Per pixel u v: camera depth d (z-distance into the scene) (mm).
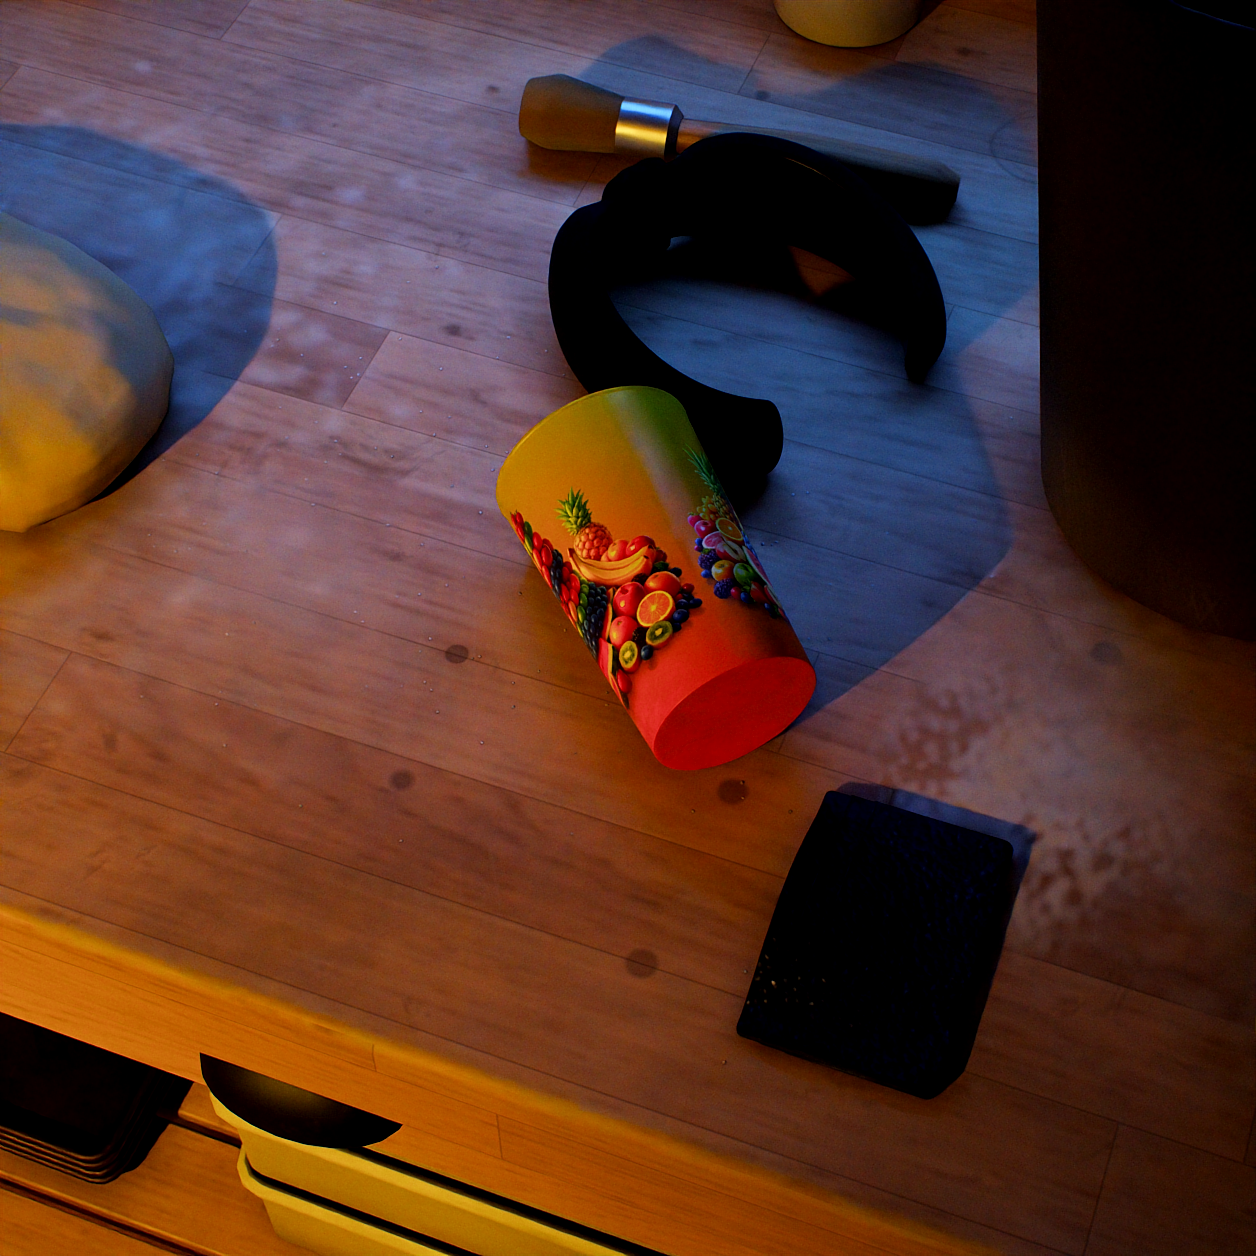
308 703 849
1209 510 807
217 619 874
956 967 775
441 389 949
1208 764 835
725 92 1068
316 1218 1362
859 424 938
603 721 845
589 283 915
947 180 1005
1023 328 973
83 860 807
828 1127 745
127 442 898
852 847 799
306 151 1041
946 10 1107
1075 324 784
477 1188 1335
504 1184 957
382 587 884
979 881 796
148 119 1054
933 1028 761
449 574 888
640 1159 754
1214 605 852
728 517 826
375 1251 1395
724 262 997
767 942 770
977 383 953
